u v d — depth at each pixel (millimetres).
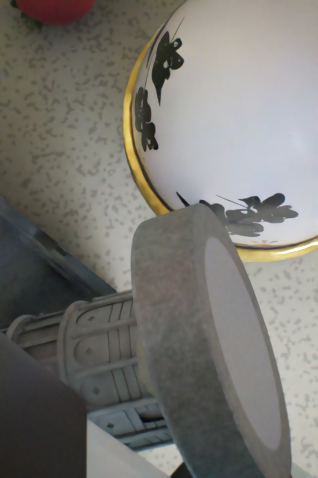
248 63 245
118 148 348
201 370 135
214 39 251
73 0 332
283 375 337
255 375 152
